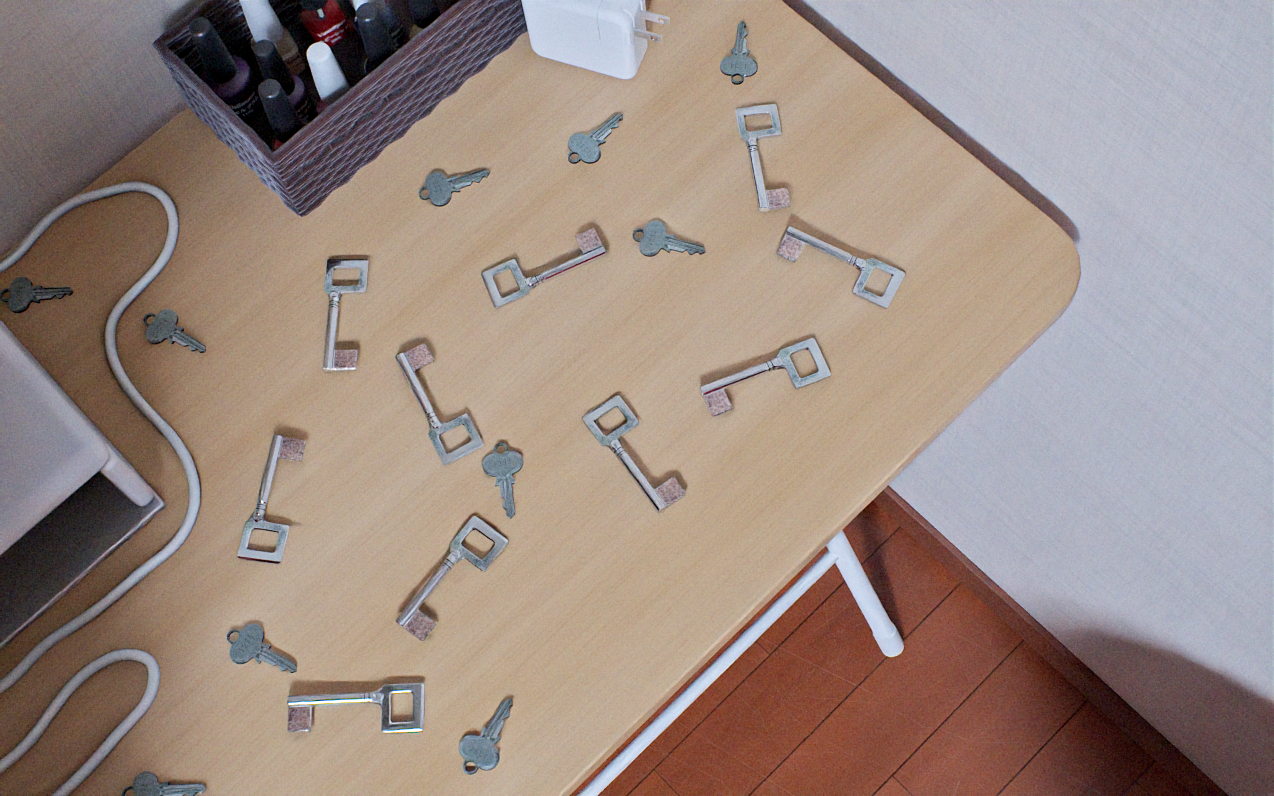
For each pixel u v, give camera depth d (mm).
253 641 891
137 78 1002
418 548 908
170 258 985
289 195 964
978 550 1515
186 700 884
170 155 1012
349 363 945
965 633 1575
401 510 916
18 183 990
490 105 1011
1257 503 1041
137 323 971
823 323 942
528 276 965
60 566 912
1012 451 1289
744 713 1560
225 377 954
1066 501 1276
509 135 1002
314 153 949
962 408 925
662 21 973
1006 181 1001
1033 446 1251
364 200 992
